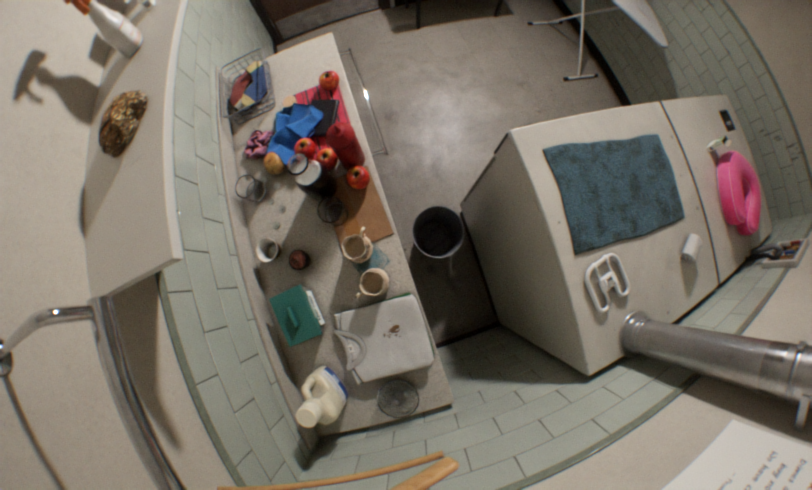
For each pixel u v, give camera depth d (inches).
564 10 76.09
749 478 5.09
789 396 5.81
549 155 28.63
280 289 35.29
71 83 9.25
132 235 11.29
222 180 32.90
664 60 49.85
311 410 24.81
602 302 27.51
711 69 36.77
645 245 27.97
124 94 10.85
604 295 27.23
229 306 27.42
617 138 29.05
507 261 45.25
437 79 74.96
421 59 75.60
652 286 27.56
